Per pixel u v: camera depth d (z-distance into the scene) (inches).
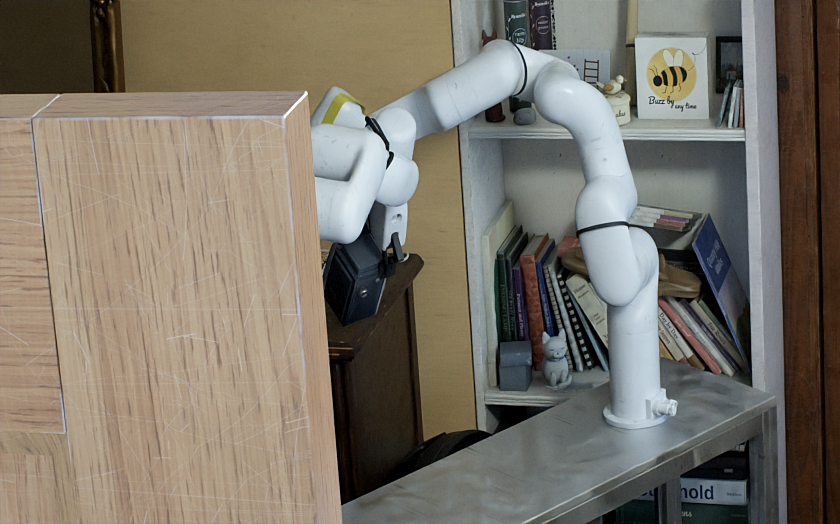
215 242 40.28
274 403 40.85
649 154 195.88
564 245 197.56
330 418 41.94
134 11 194.46
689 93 185.57
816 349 196.38
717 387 181.48
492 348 195.62
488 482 169.87
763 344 186.78
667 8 191.96
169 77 195.22
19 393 42.10
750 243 184.74
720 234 196.04
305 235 40.47
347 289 173.15
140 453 41.80
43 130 40.51
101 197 40.59
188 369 41.09
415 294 194.34
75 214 40.80
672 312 193.66
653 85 186.23
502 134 188.25
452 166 190.27
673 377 183.94
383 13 188.30
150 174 40.23
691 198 195.90
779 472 196.27
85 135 40.34
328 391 41.81
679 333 194.41
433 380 196.05
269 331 40.49
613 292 170.97
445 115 172.15
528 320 197.45
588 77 191.26
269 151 39.56
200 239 40.33
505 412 200.96
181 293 40.71
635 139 185.20
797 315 195.70
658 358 176.37
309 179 40.66
